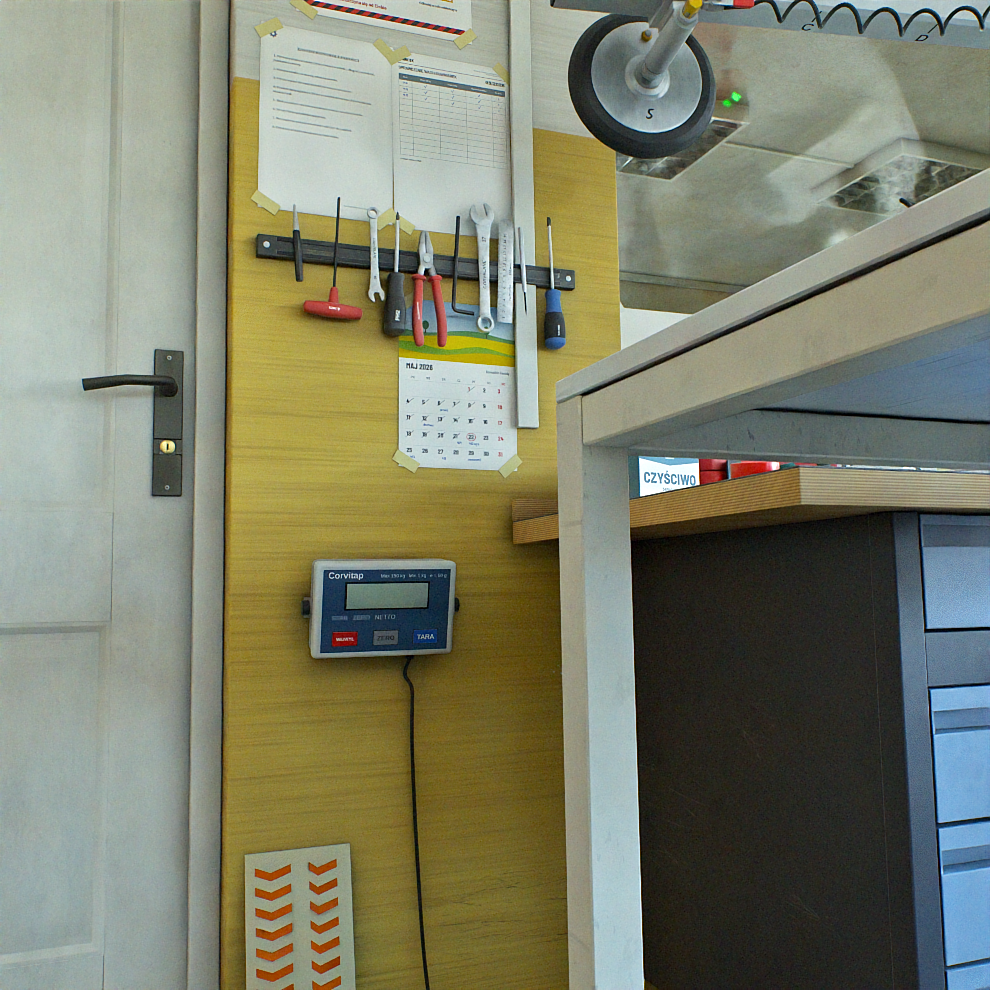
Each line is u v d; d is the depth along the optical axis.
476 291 1.580
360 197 1.522
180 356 1.482
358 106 1.535
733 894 1.228
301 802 1.403
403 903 1.442
